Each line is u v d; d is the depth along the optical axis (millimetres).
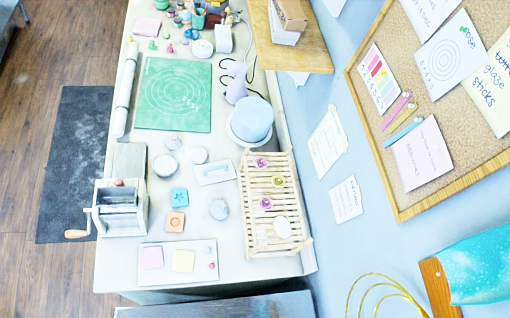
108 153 1104
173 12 1518
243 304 899
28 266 1606
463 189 443
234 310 886
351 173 773
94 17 2675
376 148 654
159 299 1379
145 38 1431
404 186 562
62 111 2132
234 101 1307
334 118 853
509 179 376
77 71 2337
